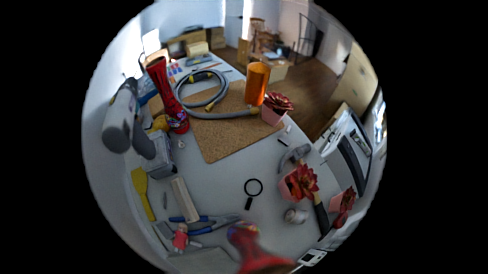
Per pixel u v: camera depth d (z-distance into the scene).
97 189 0.071
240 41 1.571
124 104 0.120
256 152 0.327
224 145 0.330
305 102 1.534
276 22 2.578
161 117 0.335
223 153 0.318
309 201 0.250
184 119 0.304
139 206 0.216
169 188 0.264
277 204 0.254
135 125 0.168
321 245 0.141
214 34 2.052
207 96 0.426
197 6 1.302
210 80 0.487
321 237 0.162
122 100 0.117
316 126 1.318
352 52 0.423
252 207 0.252
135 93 0.164
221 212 0.244
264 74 0.299
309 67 2.309
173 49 2.087
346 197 0.175
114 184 0.183
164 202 0.236
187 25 1.736
